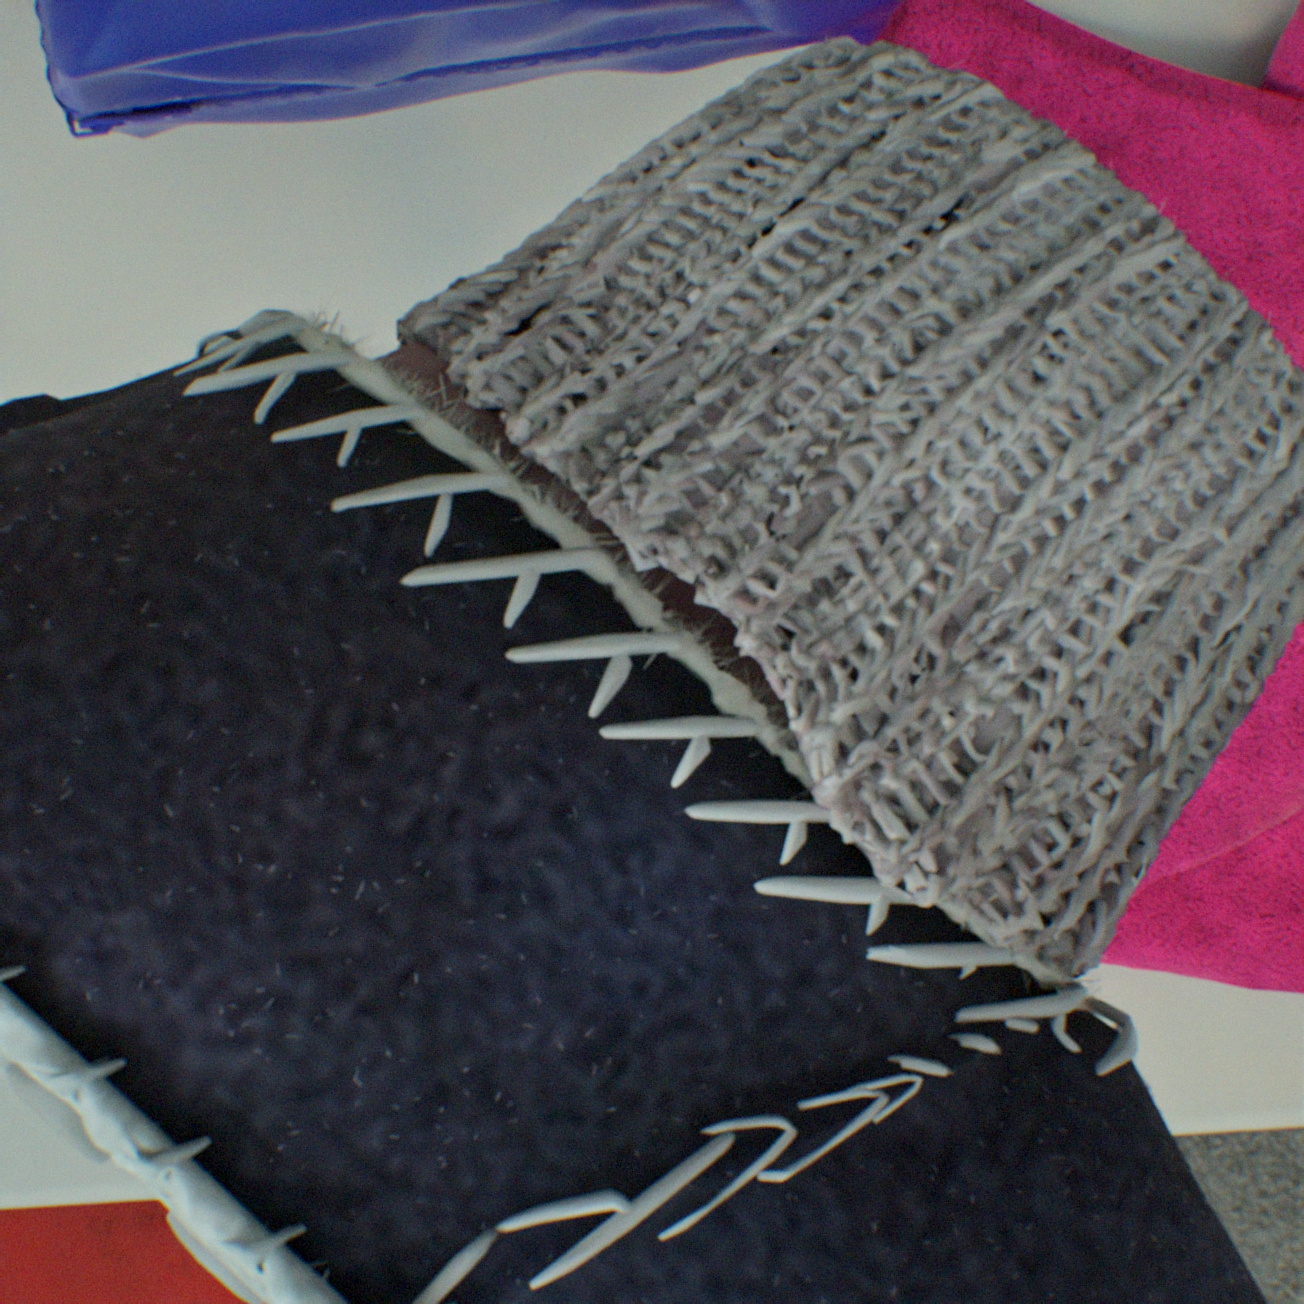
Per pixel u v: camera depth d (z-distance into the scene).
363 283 0.404
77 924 0.121
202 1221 0.119
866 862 0.127
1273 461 0.128
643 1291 0.120
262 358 0.137
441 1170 0.121
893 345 0.123
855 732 0.123
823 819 0.125
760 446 0.125
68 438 0.132
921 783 0.125
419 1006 0.121
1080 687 0.126
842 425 0.124
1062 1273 0.125
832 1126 0.125
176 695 0.122
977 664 0.125
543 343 0.130
